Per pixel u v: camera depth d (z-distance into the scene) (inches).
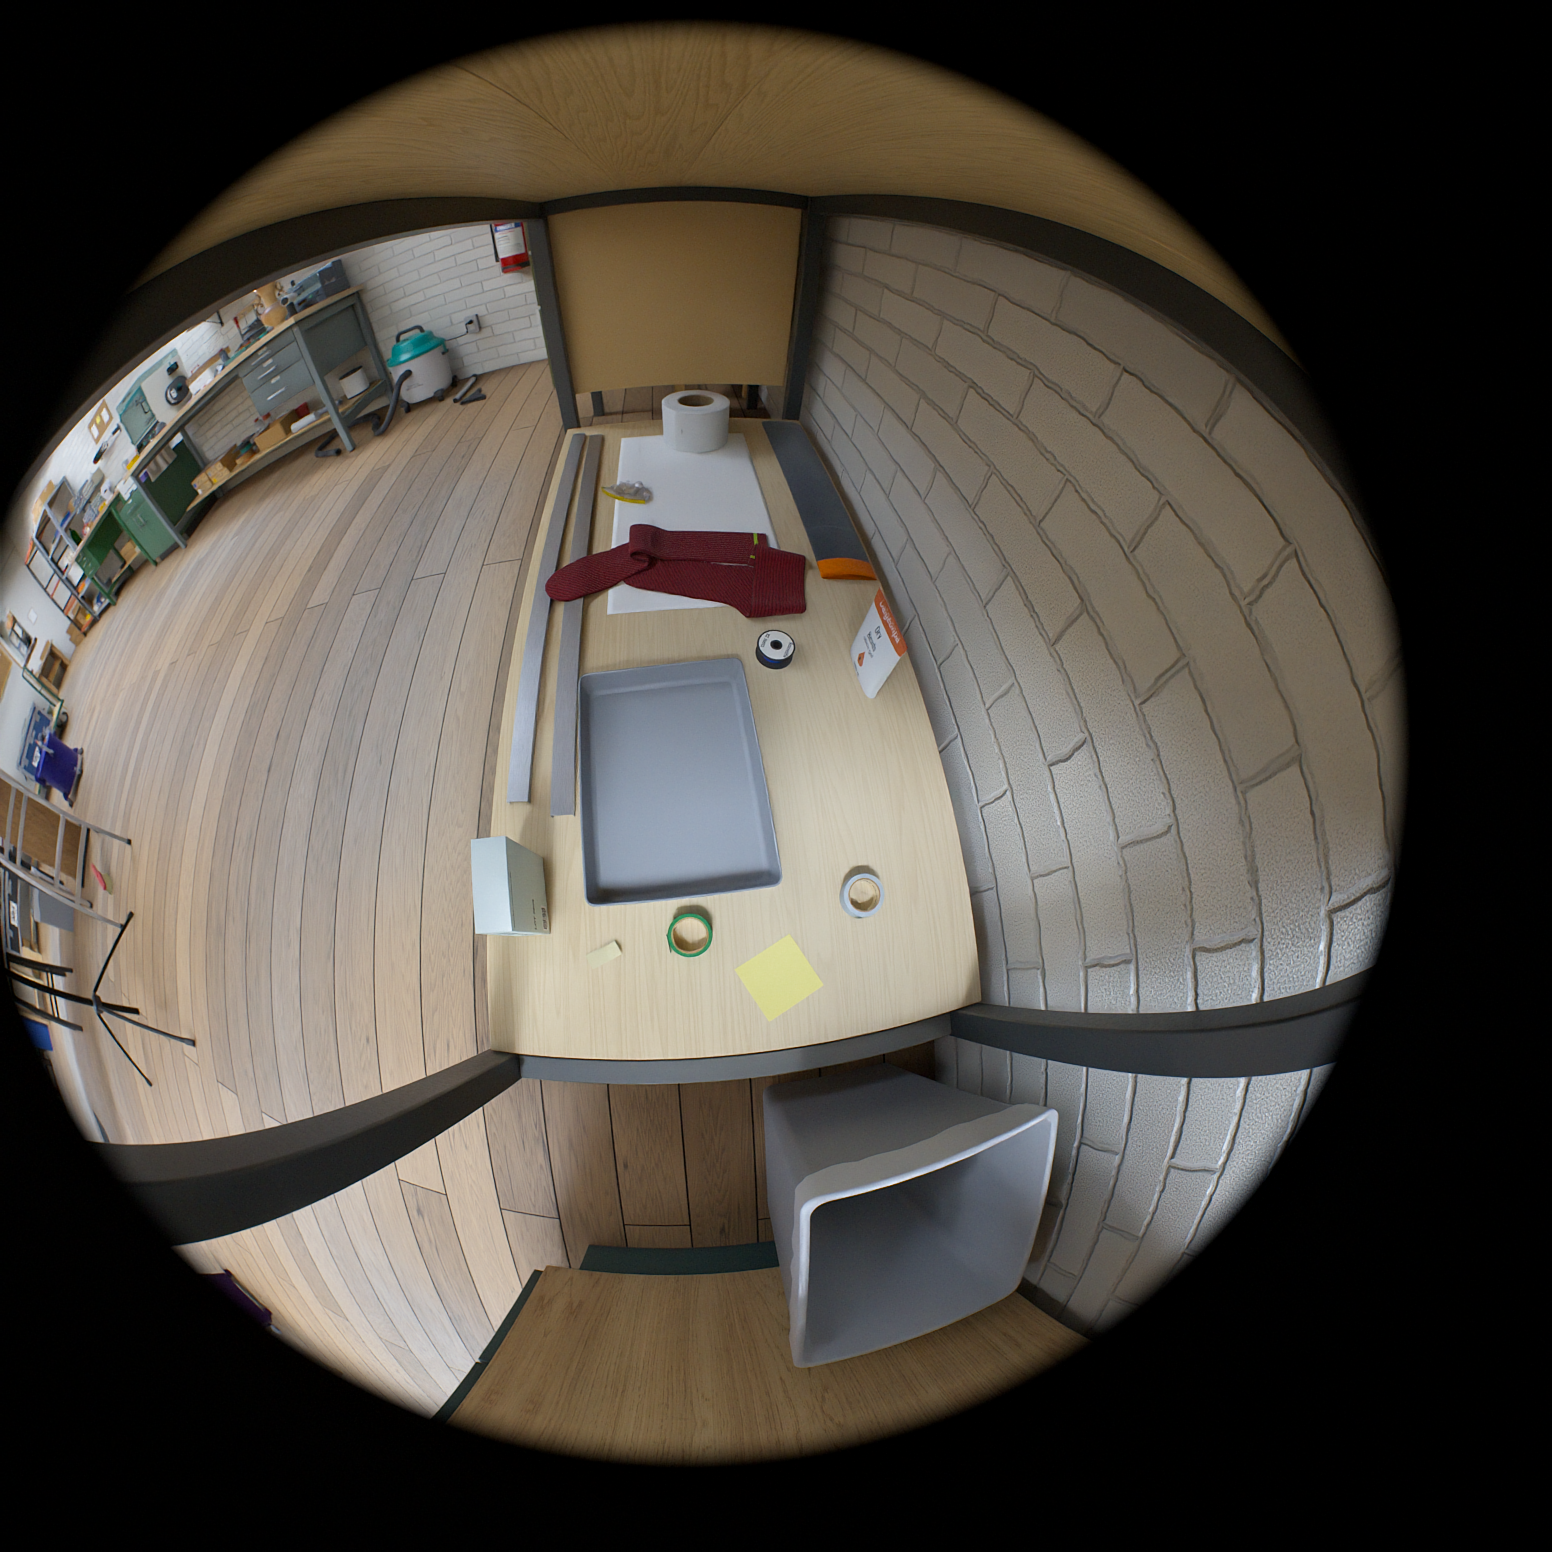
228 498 66.68
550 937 19.01
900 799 21.57
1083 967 11.86
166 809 29.33
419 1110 8.85
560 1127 21.17
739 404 56.20
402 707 34.20
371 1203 15.52
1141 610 9.33
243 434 57.74
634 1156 20.40
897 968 18.05
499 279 51.02
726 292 26.57
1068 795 14.07
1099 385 7.44
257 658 38.03
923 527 23.50
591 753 22.63
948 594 22.23
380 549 44.00
